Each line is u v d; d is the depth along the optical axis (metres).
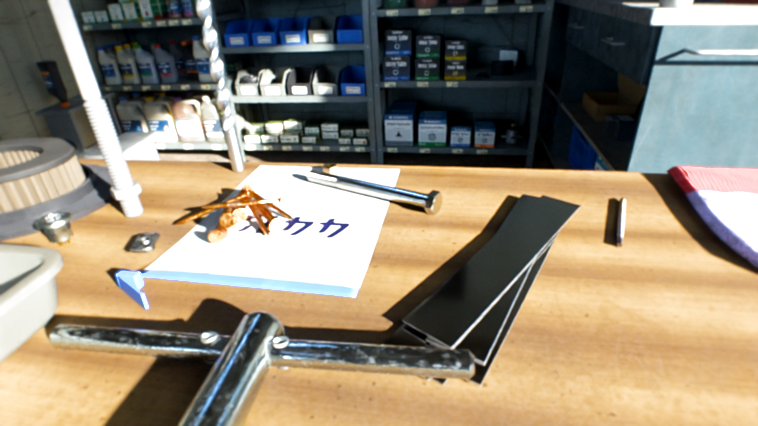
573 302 0.193
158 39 2.855
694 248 0.226
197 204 0.300
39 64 2.048
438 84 2.256
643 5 1.181
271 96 2.458
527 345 0.172
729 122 1.146
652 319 0.181
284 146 2.592
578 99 2.124
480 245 0.238
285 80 2.458
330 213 0.278
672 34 1.069
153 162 0.378
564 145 2.248
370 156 2.688
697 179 0.280
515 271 0.208
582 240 0.238
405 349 0.152
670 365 0.160
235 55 2.821
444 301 0.191
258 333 0.160
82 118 2.535
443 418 0.145
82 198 0.308
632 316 0.184
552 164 2.452
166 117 2.682
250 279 0.213
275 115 2.984
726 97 1.117
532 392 0.153
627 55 1.247
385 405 0.151
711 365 0.158
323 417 0.148
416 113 2.583
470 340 0.171
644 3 1.256
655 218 0.255
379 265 0.226
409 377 0.161
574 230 0.247
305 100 2.426
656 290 0.198
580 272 0.213
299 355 0.155
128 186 0.278
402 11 2.111
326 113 2.913
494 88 2.644
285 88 2.462
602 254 0.225
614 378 0.156
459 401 0.151
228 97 0.324
